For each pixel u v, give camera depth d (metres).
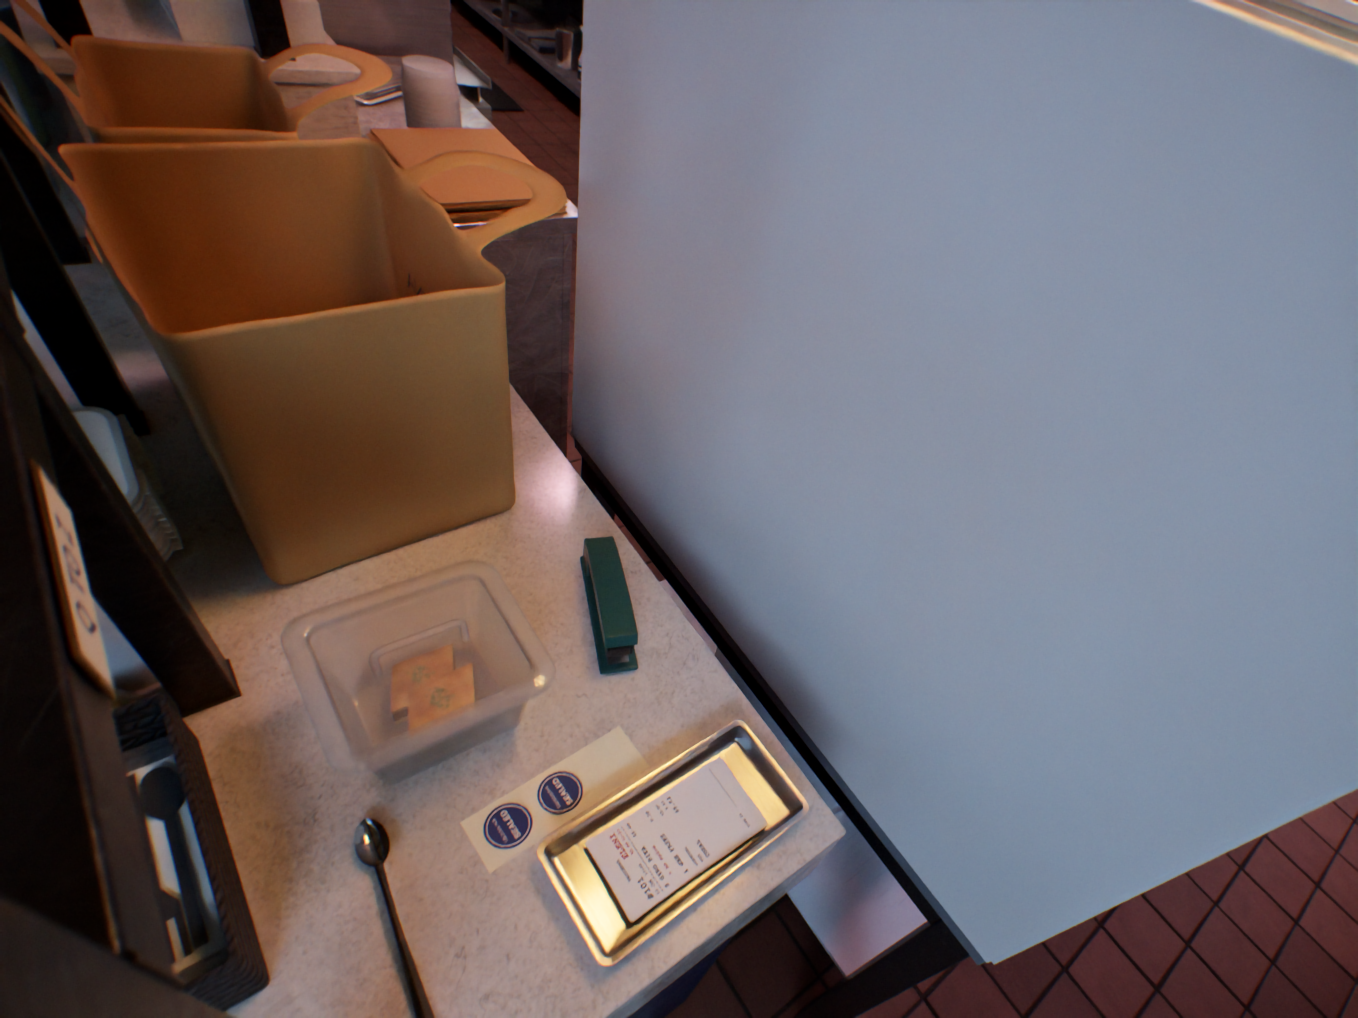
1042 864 0.645
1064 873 0.627
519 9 4.701
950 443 0.565
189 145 0.664
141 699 0.528
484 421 0.716
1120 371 0.441
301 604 0.691
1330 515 0.380
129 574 0.482
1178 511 0.442
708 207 0.702
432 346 0.625
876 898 1.308
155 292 0.728
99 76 0.831
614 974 0.545
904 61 0.485
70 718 0.233
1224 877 1.781
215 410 0.540
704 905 0.594
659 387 0.898
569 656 0.722
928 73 0.474
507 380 0.702
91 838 0.212
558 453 0.917
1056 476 0.501
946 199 0.495
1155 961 1.593
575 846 0.600
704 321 0.773
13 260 0.621
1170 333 0.412
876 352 0.594
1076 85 0.406
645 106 0.726
